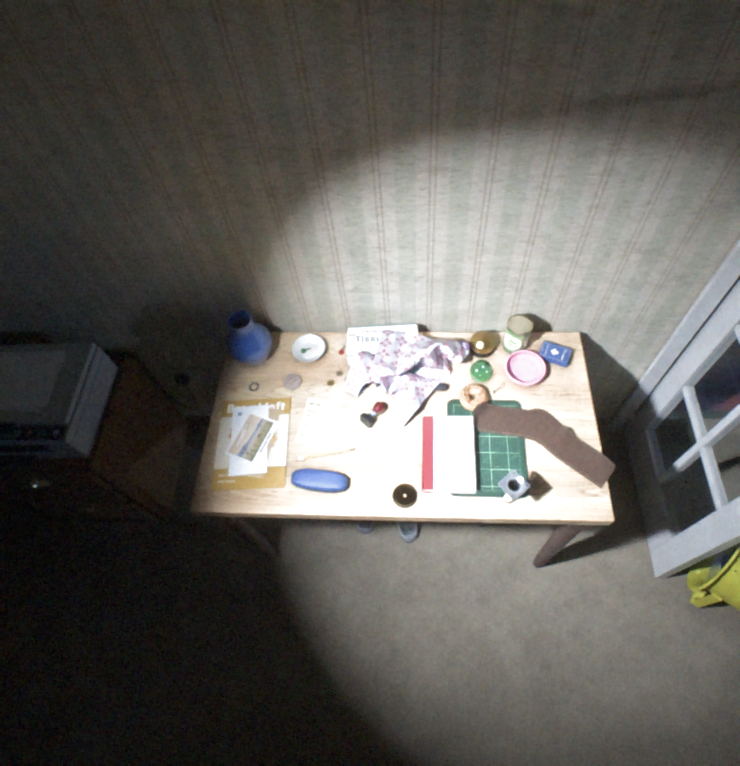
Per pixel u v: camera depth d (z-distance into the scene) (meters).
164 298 1.654
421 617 1.968
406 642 1.928
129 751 1.804
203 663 1.930
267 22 0.958
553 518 1.385
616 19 0.931
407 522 2.140
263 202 1.312
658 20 0.929
